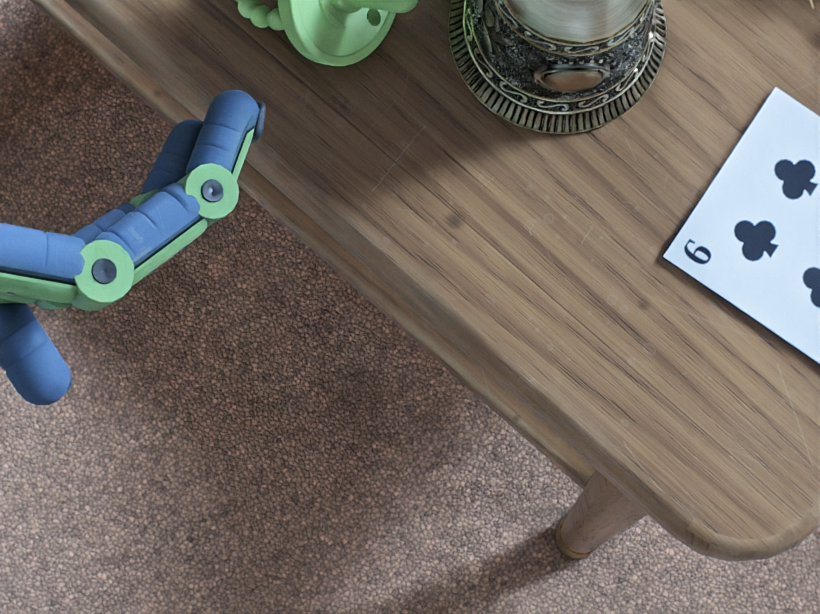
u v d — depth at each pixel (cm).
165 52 60.1
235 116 50.8
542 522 109.7
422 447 110.3
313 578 109.1
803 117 59.7
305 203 59.9
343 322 111.3
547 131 59.6
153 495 109.8
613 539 109.6
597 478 82.7
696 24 60.3
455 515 109.7
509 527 109.6
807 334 58.7
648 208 59.4
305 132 59.7
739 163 59.4
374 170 59.6
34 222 112.1
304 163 59.6
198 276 111.7
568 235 59.3
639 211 59.4
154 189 51.9
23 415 110.4
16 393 110.6
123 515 109.6
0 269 47.8
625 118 59.9
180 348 111.0
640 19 54.5
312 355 111.0
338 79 60.0
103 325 111.2
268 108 59.8
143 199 51.5
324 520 109.6
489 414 110.6
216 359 111.0
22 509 109.6
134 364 110.9
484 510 109.8
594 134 59.8
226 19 60.3
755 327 58.9
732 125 59.9
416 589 109.1
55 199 112.3
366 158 59.6
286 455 110.2
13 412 110.4
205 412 110.5
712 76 60.1
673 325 58.9
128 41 60.3
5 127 112.9
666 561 109.4
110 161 112.6
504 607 109.0
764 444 58.4
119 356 110.9
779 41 60.3
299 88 59.9
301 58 60.1
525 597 109.1
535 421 92.7
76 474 109.9
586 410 58.5
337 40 58.4
